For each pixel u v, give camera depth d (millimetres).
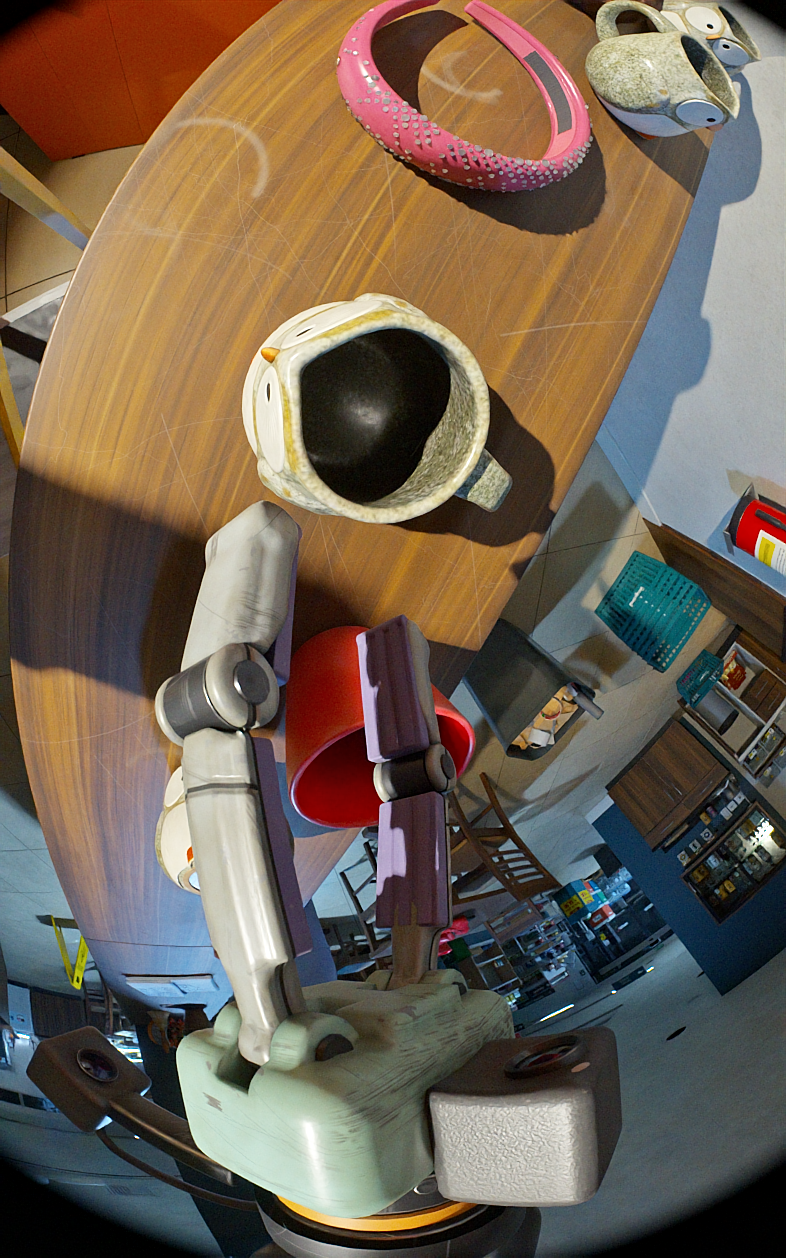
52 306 559
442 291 194
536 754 1673
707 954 2305
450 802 2156
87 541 191
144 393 169
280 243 154
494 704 1642
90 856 308
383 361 199
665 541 1907
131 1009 716
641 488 1643
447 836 82
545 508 295
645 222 196
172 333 160
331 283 174
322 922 3149
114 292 136
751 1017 1155
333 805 244
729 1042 1057
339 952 3260
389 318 116
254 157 122
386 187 152
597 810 3989
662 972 4638
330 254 166
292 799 206
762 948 1928
